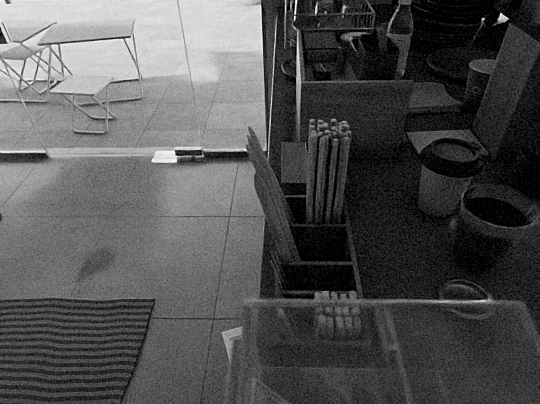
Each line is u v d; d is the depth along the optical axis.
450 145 0.662
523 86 0.727
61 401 1.334
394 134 0.807
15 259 1.839
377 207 0.726
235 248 1.857
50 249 1.883
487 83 0.925
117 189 2.223
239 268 1.764
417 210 0.717
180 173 2.324
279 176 0.806
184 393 1.351
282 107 1.034
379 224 0.692
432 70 1.189
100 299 1.655
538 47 0.686
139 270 1.770
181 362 1.435
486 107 0.868
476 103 0.969
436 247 0.648
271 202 0.456
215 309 1.605
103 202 2.139
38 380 1.391
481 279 0.596
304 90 0.749
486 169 0.806
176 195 2.169
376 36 0.782
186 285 1.699
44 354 1.466
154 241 1.905
